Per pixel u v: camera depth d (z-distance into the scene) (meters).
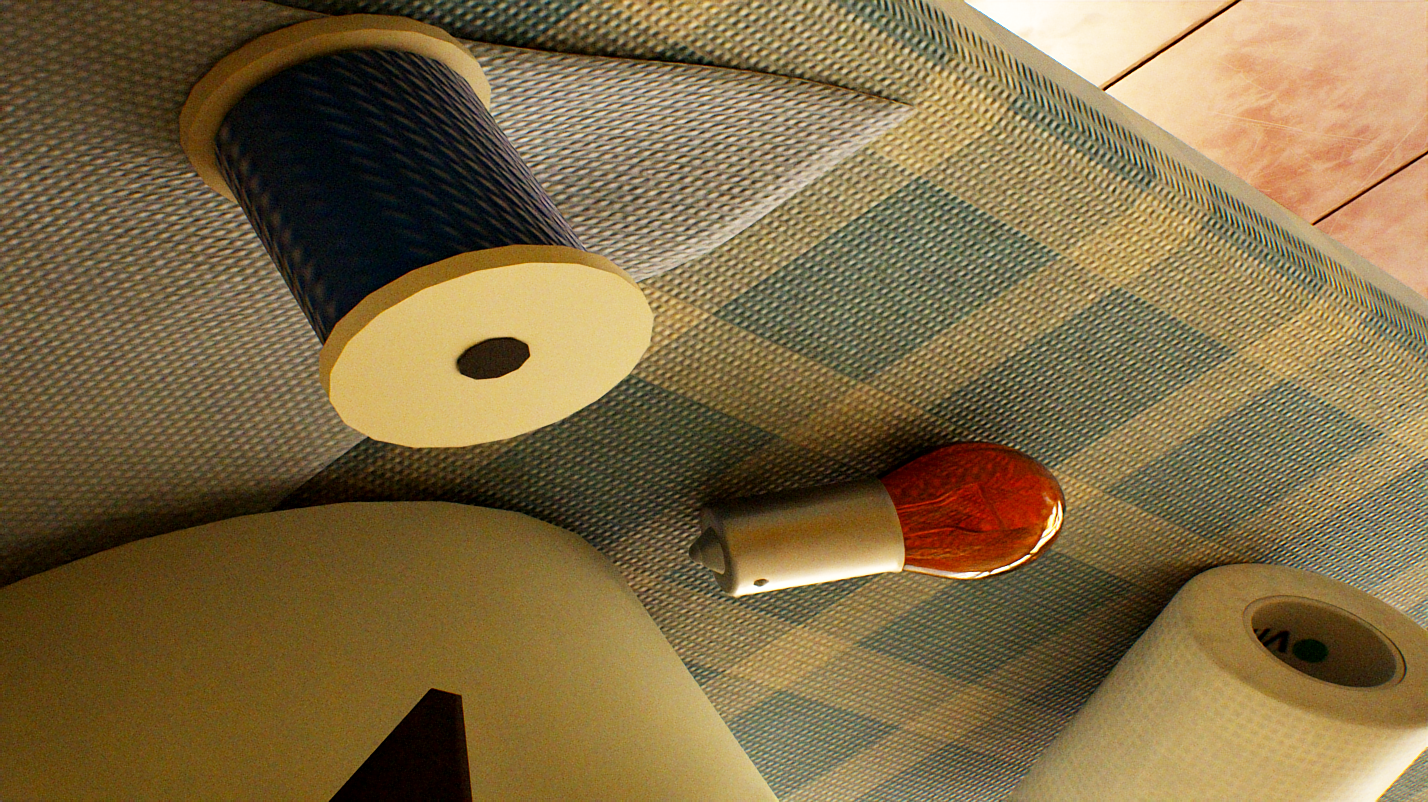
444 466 0.372
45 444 0.341
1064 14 1.663
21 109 0.296
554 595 0.366
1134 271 0.388
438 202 0.280
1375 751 0.439
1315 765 0.440
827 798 0.485
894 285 0.372
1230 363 0.415
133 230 0.316
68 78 0.294
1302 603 0.460
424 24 0.303
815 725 0.462
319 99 0.292
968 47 0.345
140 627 0.343
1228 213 0.391
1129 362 0.406
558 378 0.288
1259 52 1.752
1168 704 0.446
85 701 0.337
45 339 0.325
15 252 0.313
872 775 0.483
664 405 0.377
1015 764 0.498
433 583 0.355
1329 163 1.873
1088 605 0.460
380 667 0.342
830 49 0.331
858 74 0.336
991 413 0.405
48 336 0.325
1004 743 0.490
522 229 0.280
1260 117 1.807
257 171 0.292
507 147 0.295
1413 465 0.458
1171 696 0.445
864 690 0.458
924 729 0.476
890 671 0.456
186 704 0.336
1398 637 0.460
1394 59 1.804
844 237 0.360
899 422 0.399
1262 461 0.441
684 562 0.410
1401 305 0.431
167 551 0.350
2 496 0.346
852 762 0.477
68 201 0.309
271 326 0.335
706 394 0.378
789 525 0.390
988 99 0.350
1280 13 1.728
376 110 0.290
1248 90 1.780
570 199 0.334
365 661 0.342
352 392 0.279
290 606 0.346
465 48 0.307
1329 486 0.454
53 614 0.346
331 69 0.295
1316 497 0.456
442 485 0.375
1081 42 1.689
